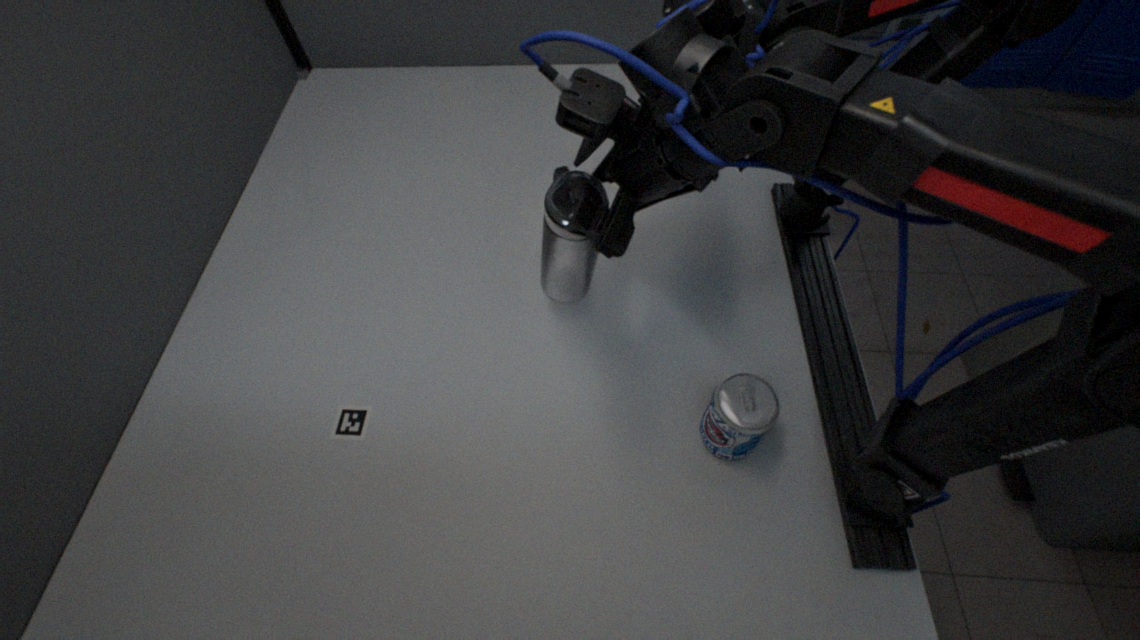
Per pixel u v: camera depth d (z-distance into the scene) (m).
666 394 0.706
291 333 0.785
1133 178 0.254
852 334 0.717
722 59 0.373
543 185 0.920
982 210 0.291
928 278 1.745
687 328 0.757
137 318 0.735
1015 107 2.157
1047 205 0.267
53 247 0.621
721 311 0.770
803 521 0.615
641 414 0.693
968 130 0.283
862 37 2.431
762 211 0.866
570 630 0.569
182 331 0.796
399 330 0.779
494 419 0.699
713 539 0.610
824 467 0.646
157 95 0.763
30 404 0.598
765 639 0.557
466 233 0.871
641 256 0.829
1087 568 1.286
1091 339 0.305
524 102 1.042
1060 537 1.268
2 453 0.570
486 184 0.928
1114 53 1.896
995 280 1.729
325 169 0.968
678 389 0.709
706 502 0.632
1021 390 0.352
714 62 0.370
